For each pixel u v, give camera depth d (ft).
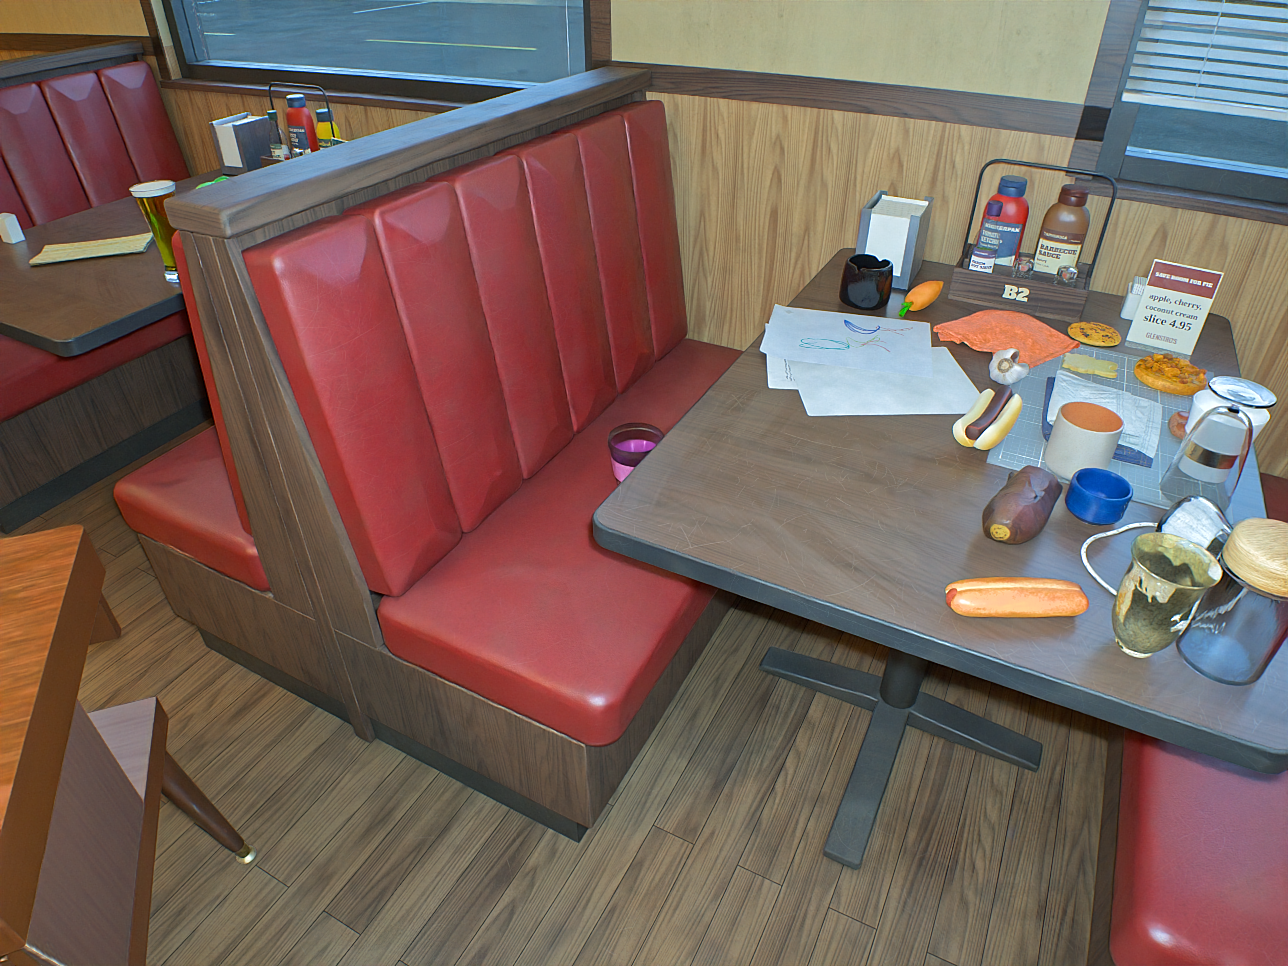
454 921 4.320
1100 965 3.580
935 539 3.112
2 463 6.712
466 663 4.072
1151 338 4.440
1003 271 5.005
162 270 5.512
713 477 3.454
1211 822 3.158
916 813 4.834
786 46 5.374
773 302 6.426
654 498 3.335
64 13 8.589
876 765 4.958
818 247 6.013
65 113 7.548
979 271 4.847
